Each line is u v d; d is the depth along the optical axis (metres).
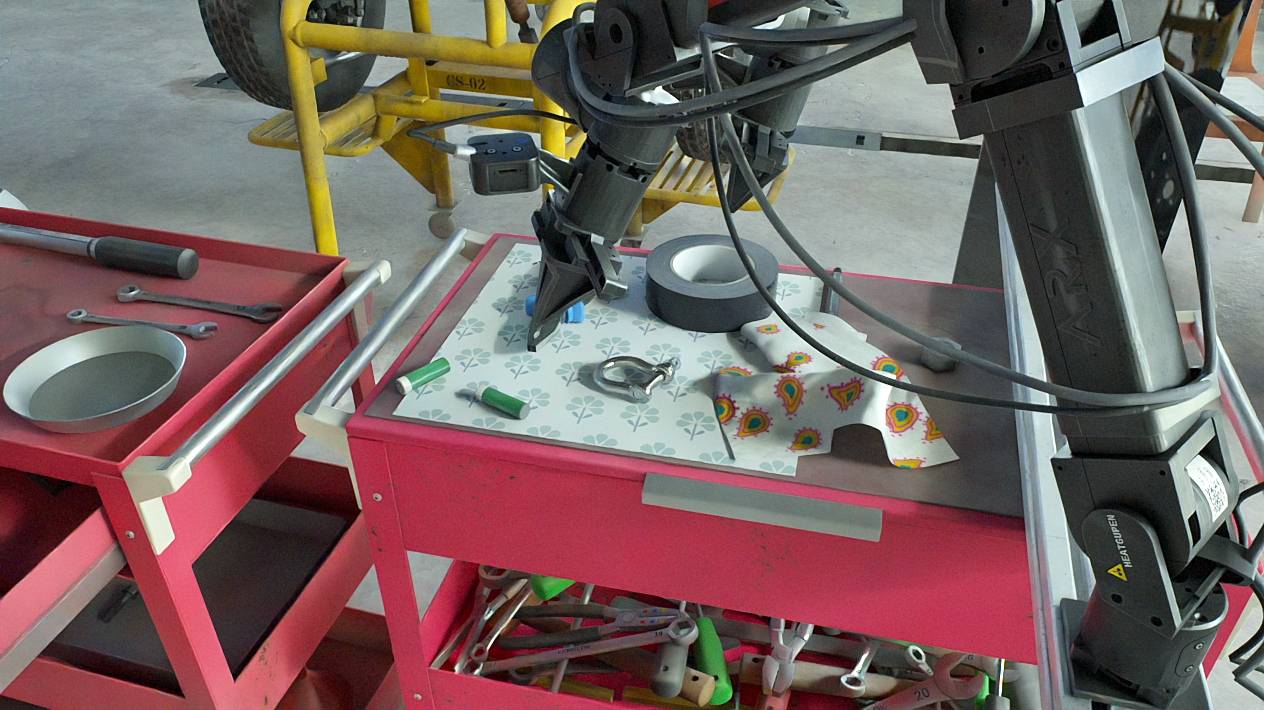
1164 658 0.504
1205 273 0.461
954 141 3.371
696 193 2.139
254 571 1.191
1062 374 0.481
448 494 0.822
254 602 1.150
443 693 0.990
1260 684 1.512
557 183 0.684
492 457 0.780
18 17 4.657
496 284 0.983
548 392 0.830
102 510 0.804
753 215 2.883
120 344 0.915
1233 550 0.503
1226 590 0.685
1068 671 0.543
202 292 1.035
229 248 1.076
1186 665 0.507
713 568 0.797
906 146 3.417
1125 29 0.445
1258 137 2.325
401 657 0.969
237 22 2.102
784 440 0.773
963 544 0.720
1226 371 0.858
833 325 0.902
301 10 1.913
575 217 0.696
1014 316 0.885
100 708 1.004
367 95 2.227
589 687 1.039
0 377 0.905
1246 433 0.791
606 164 0.677
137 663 1.029
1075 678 0.534
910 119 3.525
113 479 0.767
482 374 0.852
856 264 2.633
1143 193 0.459
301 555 1.213
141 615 1.134
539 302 0.750
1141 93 1.661
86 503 0.901
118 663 1.042
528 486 0.794
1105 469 0.478
